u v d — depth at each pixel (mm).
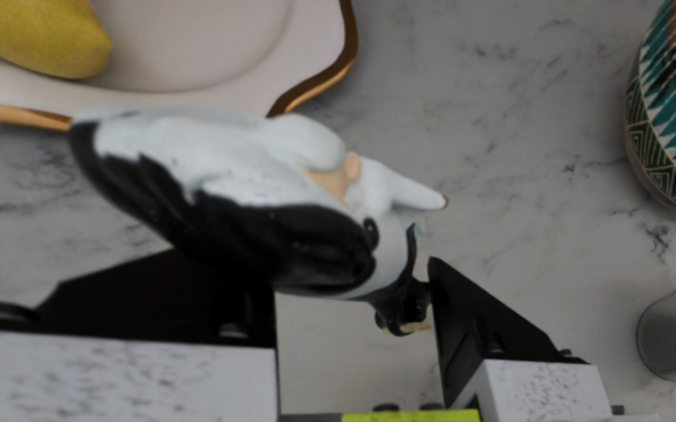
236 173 66
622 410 156
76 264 238
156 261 90
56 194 237
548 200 337
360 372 284
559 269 338
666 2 268
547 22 343
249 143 68
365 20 294
